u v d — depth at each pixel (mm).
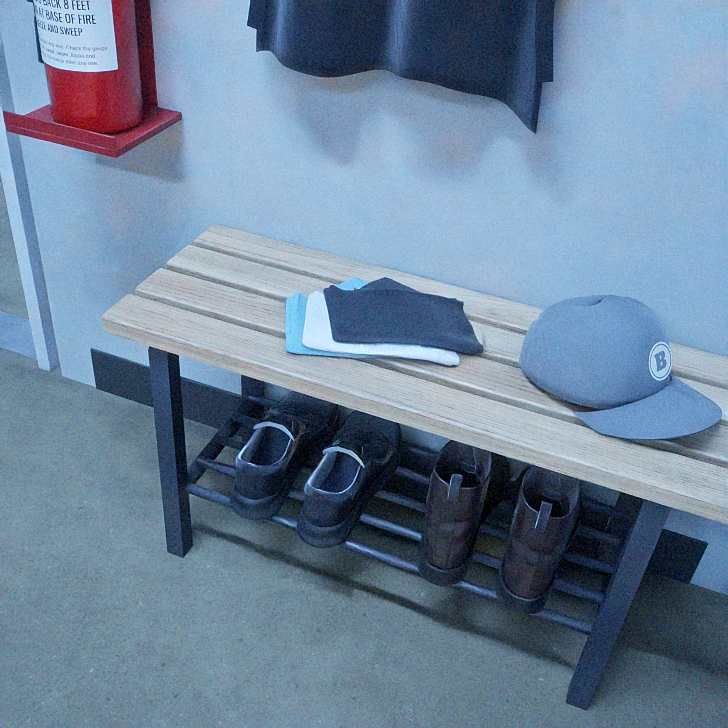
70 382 1700
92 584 1308
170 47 1214
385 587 1345
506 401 1042
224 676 1197
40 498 1443
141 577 1325
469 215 1184
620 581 1038
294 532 1424
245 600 1305
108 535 1389
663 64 986
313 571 1360
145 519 1423
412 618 1301
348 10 1021
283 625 1273
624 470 943
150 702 1157
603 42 997
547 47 953
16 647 1210
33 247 1565
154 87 1256
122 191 1393
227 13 1153
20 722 1121
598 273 1159
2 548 1351
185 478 1284
